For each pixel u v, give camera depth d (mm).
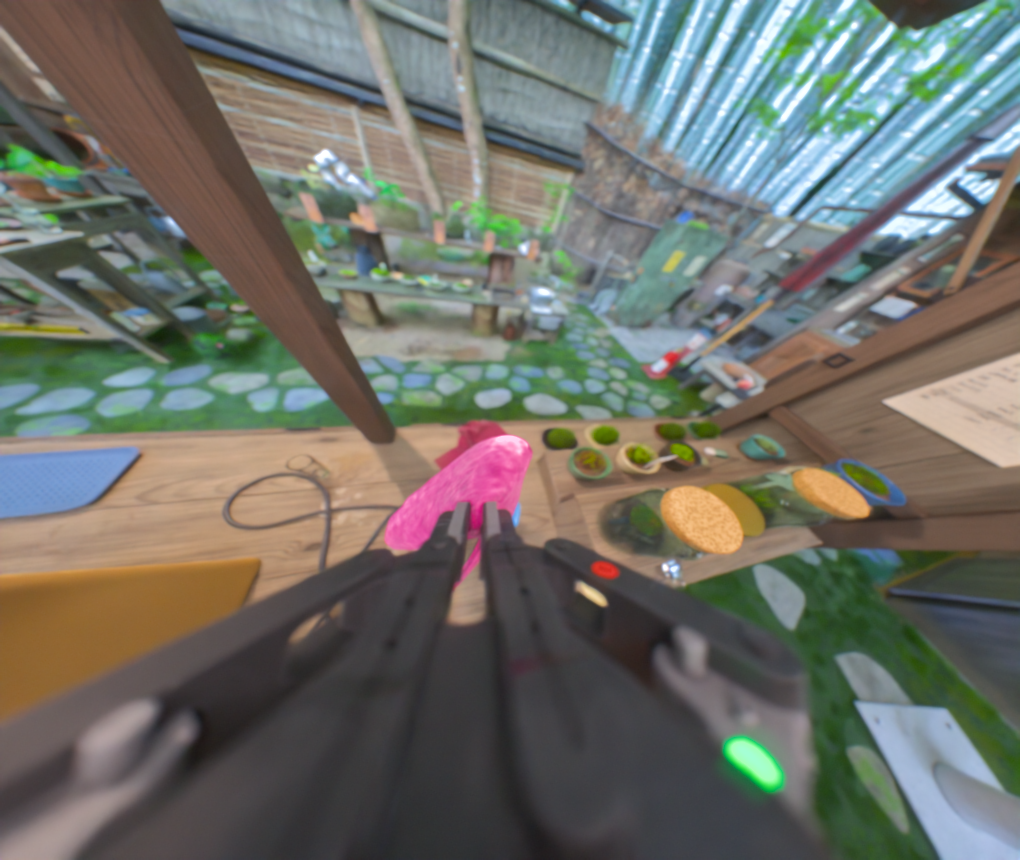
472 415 1663
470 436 623
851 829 747
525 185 3235
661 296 2973
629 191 3124
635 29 2974
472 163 2763
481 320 2269
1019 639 1003
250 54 2083
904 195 1326
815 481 327
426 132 2678
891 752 874
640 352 2961
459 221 2603
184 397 1330
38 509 363
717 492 351
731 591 1178
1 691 160
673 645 51
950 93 3068
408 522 159
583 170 3130
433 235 2636
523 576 58
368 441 540
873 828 756
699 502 263
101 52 115
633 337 3263
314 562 388
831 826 741
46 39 111
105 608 208
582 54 2406
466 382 1900
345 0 1992
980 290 433
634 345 3076
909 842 752
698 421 885
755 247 3499
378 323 2169
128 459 434
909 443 531
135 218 1459
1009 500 436
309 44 2147
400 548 175
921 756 882
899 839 752
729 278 3389
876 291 2270
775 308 3198
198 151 146
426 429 617
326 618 340
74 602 191
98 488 397
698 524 243
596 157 2978
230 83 2233
